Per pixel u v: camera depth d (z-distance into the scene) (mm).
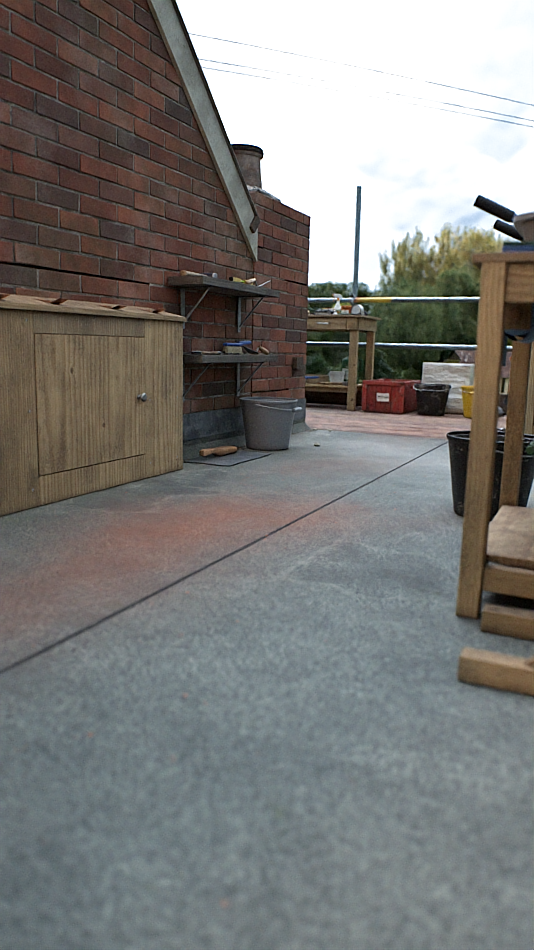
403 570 1707
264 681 1119
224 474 2959
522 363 1791
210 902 657
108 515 2193
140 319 2676
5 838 736
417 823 777
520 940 612
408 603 1481
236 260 3678
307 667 1172
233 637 1290
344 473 3040
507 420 1831
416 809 802
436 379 6173
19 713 998
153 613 1398
